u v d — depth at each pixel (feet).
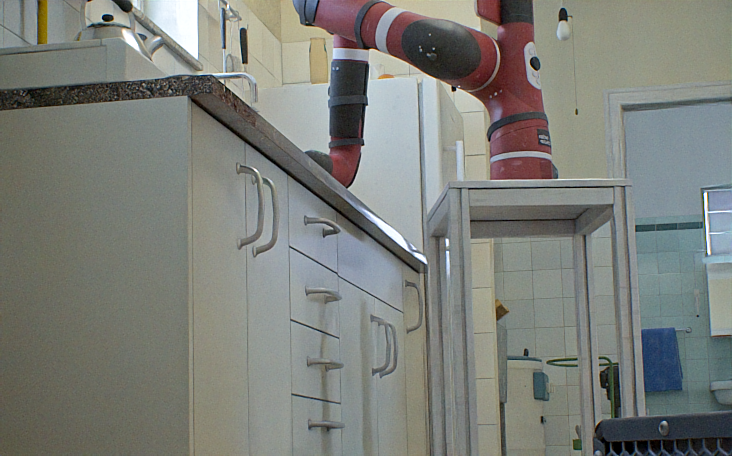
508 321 24.957
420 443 13.462
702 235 33.389
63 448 7.149
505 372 20.508
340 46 11.599
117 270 7.233
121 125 7.348
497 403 15.959
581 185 9.995
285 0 17.022
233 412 7.753
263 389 8.353
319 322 9.805
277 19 16.836
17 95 7.494
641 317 33.389
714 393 32.798
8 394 7.252
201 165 7.458
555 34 25.559
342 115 11.621
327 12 10.967
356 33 10.780
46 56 7.679
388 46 10.605
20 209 7.392
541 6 25.689
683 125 33.863
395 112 14.416
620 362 9.894
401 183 14.292
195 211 7.317
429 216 11.101
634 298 9.889
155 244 7.213
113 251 7.253
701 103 25.095
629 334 9.869
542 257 25.005
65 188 7.359
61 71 7.648
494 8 10.768
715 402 32.764
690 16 25.114
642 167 33.910
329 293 9.561
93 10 11.248
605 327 24.603
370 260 11.651
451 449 10.924
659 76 25.066
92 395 7.160
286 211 9.109
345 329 10.590
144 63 7.835
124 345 7.165
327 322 10.038
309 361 9.398
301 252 9.441
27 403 7.224
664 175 33.776
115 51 7.597
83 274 7.267
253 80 12.190
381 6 10.709
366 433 11.104
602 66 25.298
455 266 9.851
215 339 7.518
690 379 32.953
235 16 14.591
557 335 24.748
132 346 7.156
